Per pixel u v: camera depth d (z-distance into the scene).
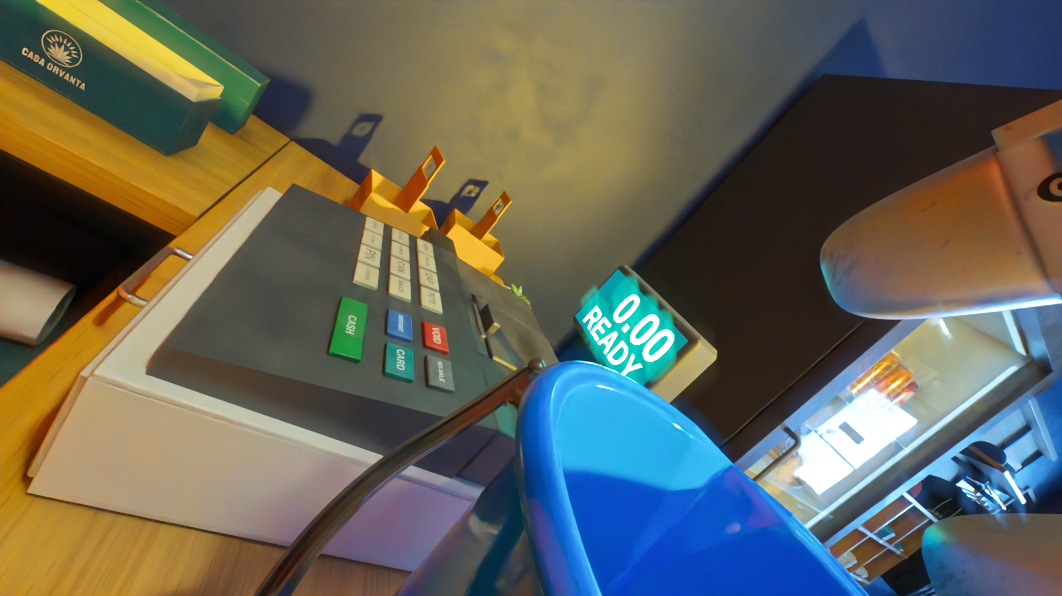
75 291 0.795
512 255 1.350
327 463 0.288
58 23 0.524
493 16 1.024
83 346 0.335
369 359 0.315
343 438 0.294
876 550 2.398
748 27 1.177
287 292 0.330
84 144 0.516
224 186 0.661
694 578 0.288
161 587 0.257
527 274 1.397
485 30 1.034
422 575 0.178
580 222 1.350
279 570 0.164
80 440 0.237
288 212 0.443
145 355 0.246
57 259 0.854
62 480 0.247
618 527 0.297
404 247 0.517
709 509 0.295
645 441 0.277
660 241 1.457
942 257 0.064
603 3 1.065
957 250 0.062
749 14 1.161
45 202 0.967
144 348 0.249
